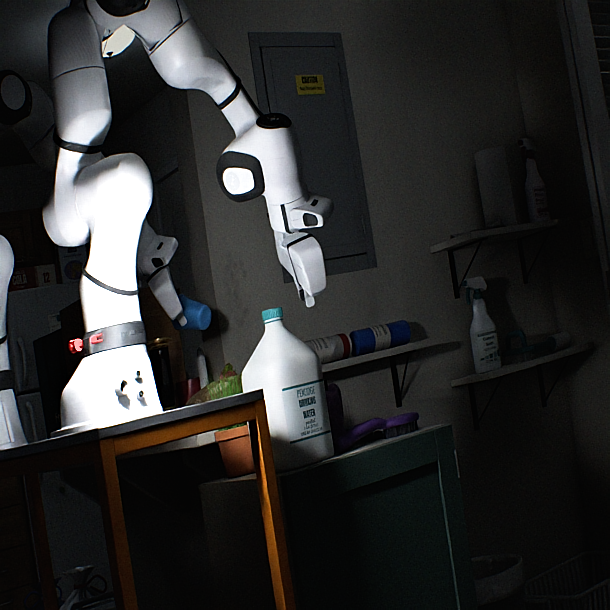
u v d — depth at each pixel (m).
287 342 2.116
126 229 1.880
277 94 3.168
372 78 3.418
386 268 3.346
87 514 6.032
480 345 3.374
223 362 2.958
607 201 3.193
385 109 3.434
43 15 4.521
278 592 1.897
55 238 1.966
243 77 3.115
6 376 2.286
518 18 3.808
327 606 2.014
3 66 4.995
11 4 4.306
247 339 3.005
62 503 5.950
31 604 5.889
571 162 3.672
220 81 2.123
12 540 5.877
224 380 2.466
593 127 3.205
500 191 3.520
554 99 3.708
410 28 3.553
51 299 6.077
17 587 5.874
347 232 3.258
